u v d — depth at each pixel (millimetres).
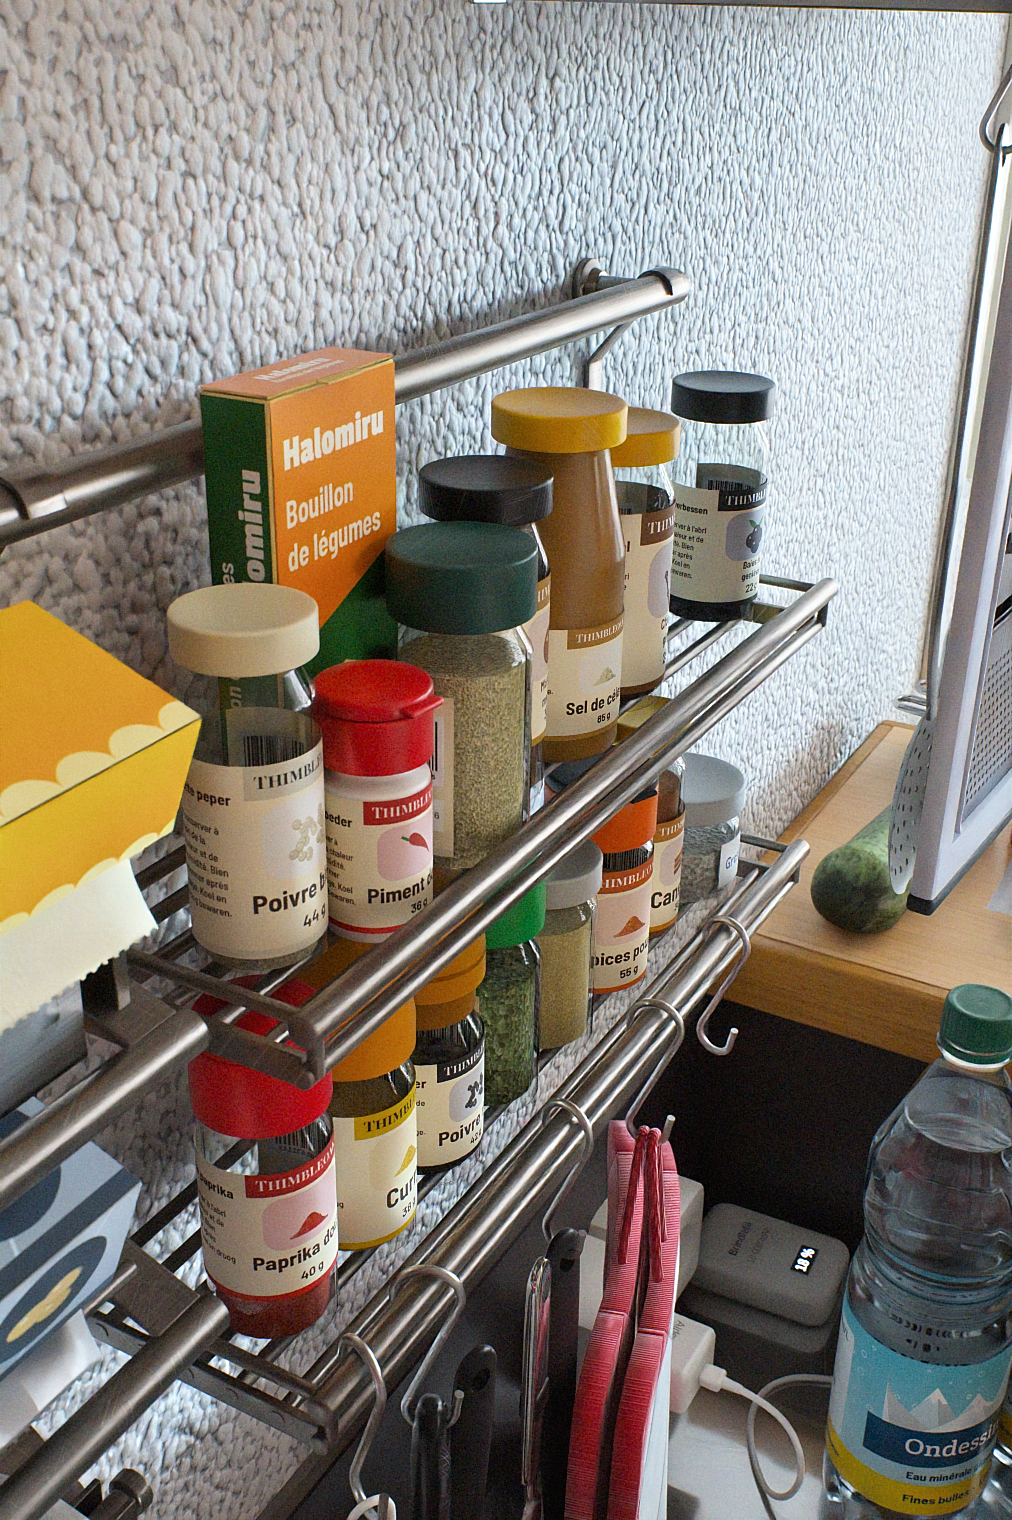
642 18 646
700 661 868
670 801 642
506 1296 808
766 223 809
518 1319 830
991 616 546
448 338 573
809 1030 967
